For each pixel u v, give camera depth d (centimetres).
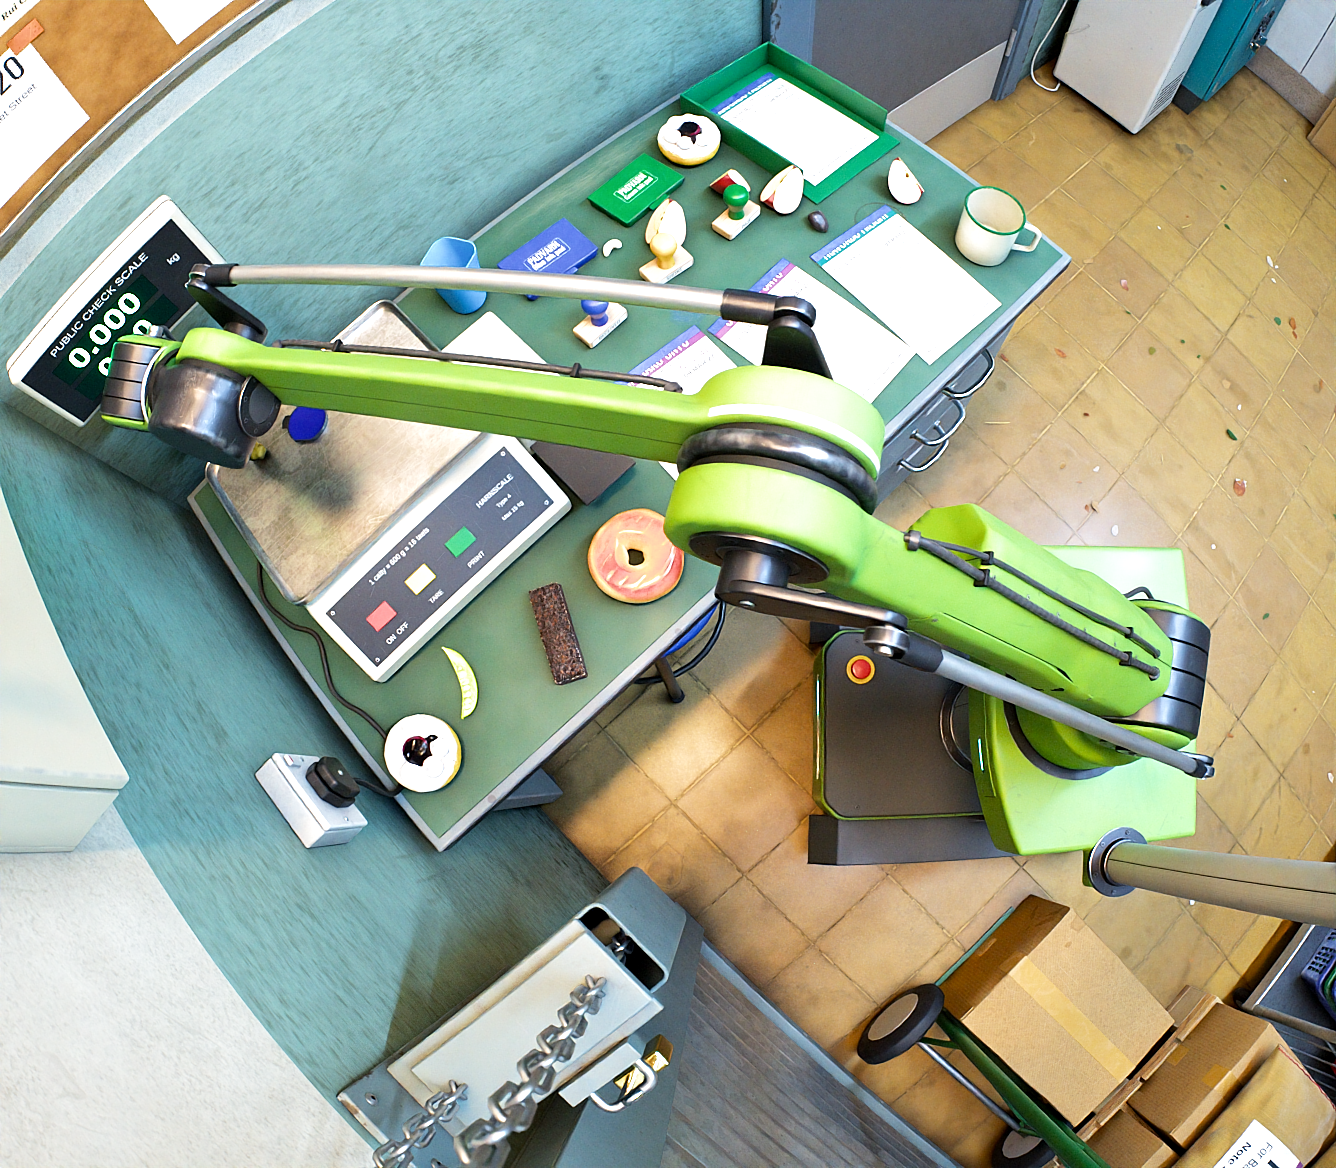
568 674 88.4
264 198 75.8
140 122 55.6
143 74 50.8
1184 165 186.9
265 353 56.4
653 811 157.7
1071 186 185.9
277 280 52.5
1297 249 178.5
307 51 63.9
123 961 33.4
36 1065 21.8
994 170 188.0
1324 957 115.9
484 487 88.4
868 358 96.4
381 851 78.6
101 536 70.5
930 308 97.5
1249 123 191.2
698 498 45.4
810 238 101.3
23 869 31.0
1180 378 171.0
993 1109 127.3
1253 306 174.6
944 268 98.9
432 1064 44.4
